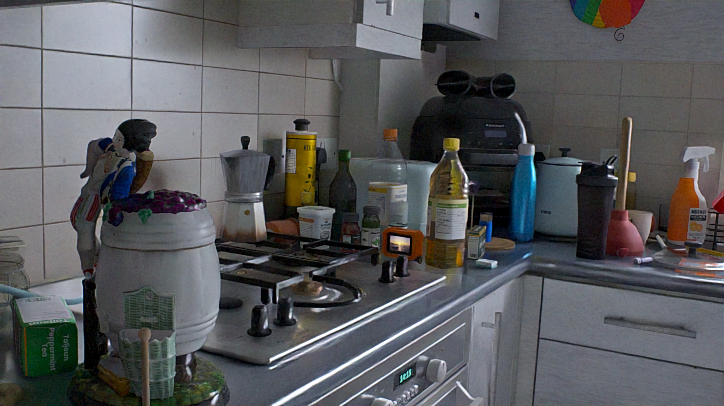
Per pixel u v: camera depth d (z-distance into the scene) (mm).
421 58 2175
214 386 736
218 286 758
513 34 2253
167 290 701
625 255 1652
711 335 1486
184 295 711
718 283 1455
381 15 1521
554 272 1627
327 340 978
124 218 704
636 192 2106
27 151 1161
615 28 2099
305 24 1508
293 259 1290
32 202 1180
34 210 1185
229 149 1618
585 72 2147
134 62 1345
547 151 2217
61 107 1211
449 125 1892
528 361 1692
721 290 1450
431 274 1374
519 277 1646
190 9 1462
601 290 1592
